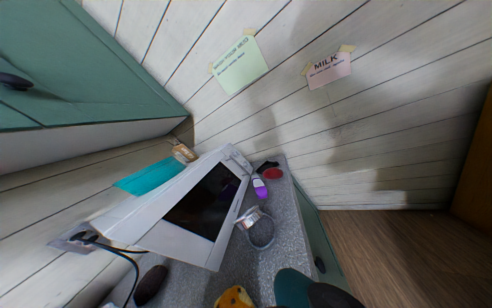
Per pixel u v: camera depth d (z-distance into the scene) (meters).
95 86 0.298
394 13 0.262
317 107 0.429
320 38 0.314
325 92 0.392
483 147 0.354
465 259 0.456
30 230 0.271
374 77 0.340
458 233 0.518
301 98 0.422
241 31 0.341
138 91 0.394
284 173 0.431
